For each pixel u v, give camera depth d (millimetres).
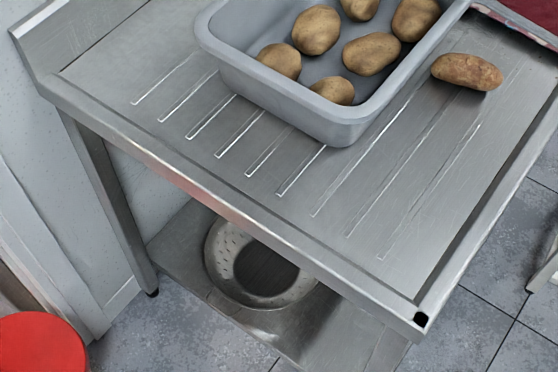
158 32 1039
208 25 885
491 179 893
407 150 916
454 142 927
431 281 800
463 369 1634
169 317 1699
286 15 1057
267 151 912
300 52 1015
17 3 880
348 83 919
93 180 1211
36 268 1266
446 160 908
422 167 902
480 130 939
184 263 1567
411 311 773
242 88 937
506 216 1879
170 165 885
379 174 895
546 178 1954
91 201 1304
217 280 1477
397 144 923
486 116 952
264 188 880
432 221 855
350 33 1040
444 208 866
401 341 846
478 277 1773
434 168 901
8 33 894
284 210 861
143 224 1552
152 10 1067
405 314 771
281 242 827
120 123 923
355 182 887
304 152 914
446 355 1653
